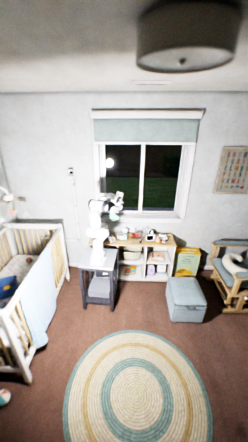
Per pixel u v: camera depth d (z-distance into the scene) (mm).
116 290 2773
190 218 2787
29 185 2657
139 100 2162
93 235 2154
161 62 742
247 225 2801
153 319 2366
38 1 555
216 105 2153
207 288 2810
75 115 2254
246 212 2712
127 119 2218
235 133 2272
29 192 2703
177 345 2082
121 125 2245
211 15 535
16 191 2703
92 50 950
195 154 2396
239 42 845
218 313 2435
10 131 2356
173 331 2226
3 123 2319
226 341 2118
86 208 2780
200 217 2774
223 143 2326
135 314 2430
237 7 574
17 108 2241
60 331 2225
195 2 521
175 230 2884
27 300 1650
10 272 2392
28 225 2526
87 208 2779
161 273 2999
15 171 2577
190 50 619
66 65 1190
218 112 2183
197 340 2130
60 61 1114
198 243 2969
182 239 2948
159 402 1646
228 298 2398
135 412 1588
